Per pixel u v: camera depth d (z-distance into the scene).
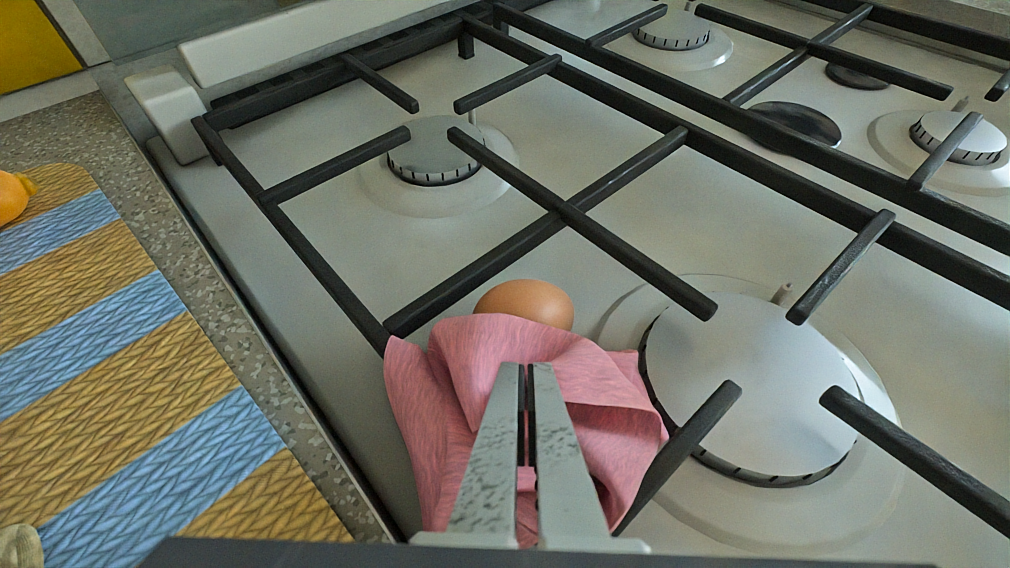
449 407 0.179
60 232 0.249
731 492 0.192
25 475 0.170
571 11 0.507
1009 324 0.247
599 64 0.383
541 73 0.359
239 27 0.339
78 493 0.165
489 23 0.486
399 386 0.196
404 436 0.191
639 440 0.181
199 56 0.331
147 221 0.258
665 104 0.388
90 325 0.211
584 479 0.095
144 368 0.196
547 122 0.375
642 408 0.176
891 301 0.258
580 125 0.372
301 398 0.189
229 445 0.175
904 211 0.302
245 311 0.217
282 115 0.391
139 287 0.224
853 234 0.291
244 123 0.382
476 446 0.108
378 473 0.207
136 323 0.211
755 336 0.227
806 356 0.220
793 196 0.276
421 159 0.322
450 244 0.293
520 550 0.056
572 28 0.481
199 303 0.221
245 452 0.173
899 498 0.196
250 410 0.183
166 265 0.237
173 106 0.322
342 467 0.172
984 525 0.189
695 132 0.304
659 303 0.253
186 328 0.208
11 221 0.256
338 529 0.156
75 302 0.219
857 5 0.427
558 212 0.258
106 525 0.159
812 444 0.194
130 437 0.178
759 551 0.184
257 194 0.268
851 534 0.185
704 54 0.428
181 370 0.195
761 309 0.237
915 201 0.265
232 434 0.177
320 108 0.397
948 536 0.186
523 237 0.247
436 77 0.425
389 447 0.214
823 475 0.201
